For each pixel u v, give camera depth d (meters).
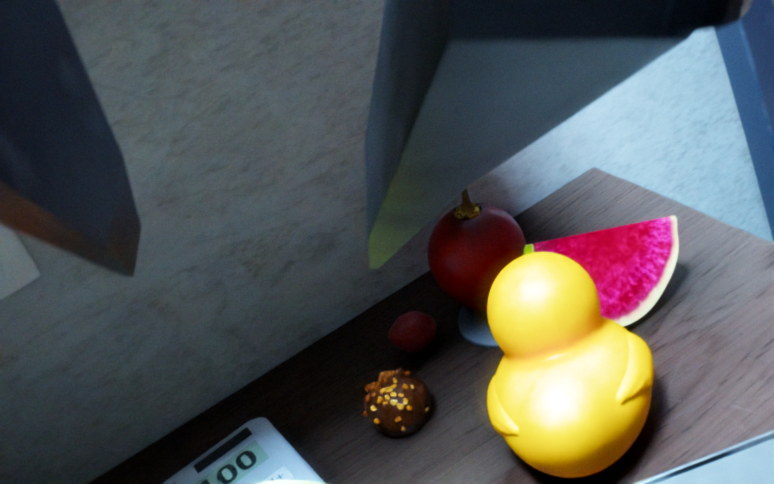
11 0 0.115
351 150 0.550
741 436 0.363
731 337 0.414
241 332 0.560
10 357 0.514
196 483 0.465
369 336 0.551
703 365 0.407
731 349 0.407
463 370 0.483
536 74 0.087
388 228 0.132
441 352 0.505
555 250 0.446
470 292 0.486
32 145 0.117
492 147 0.104
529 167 0.596
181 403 0.560
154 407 0.554
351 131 0.547
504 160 0.108
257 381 0.563
